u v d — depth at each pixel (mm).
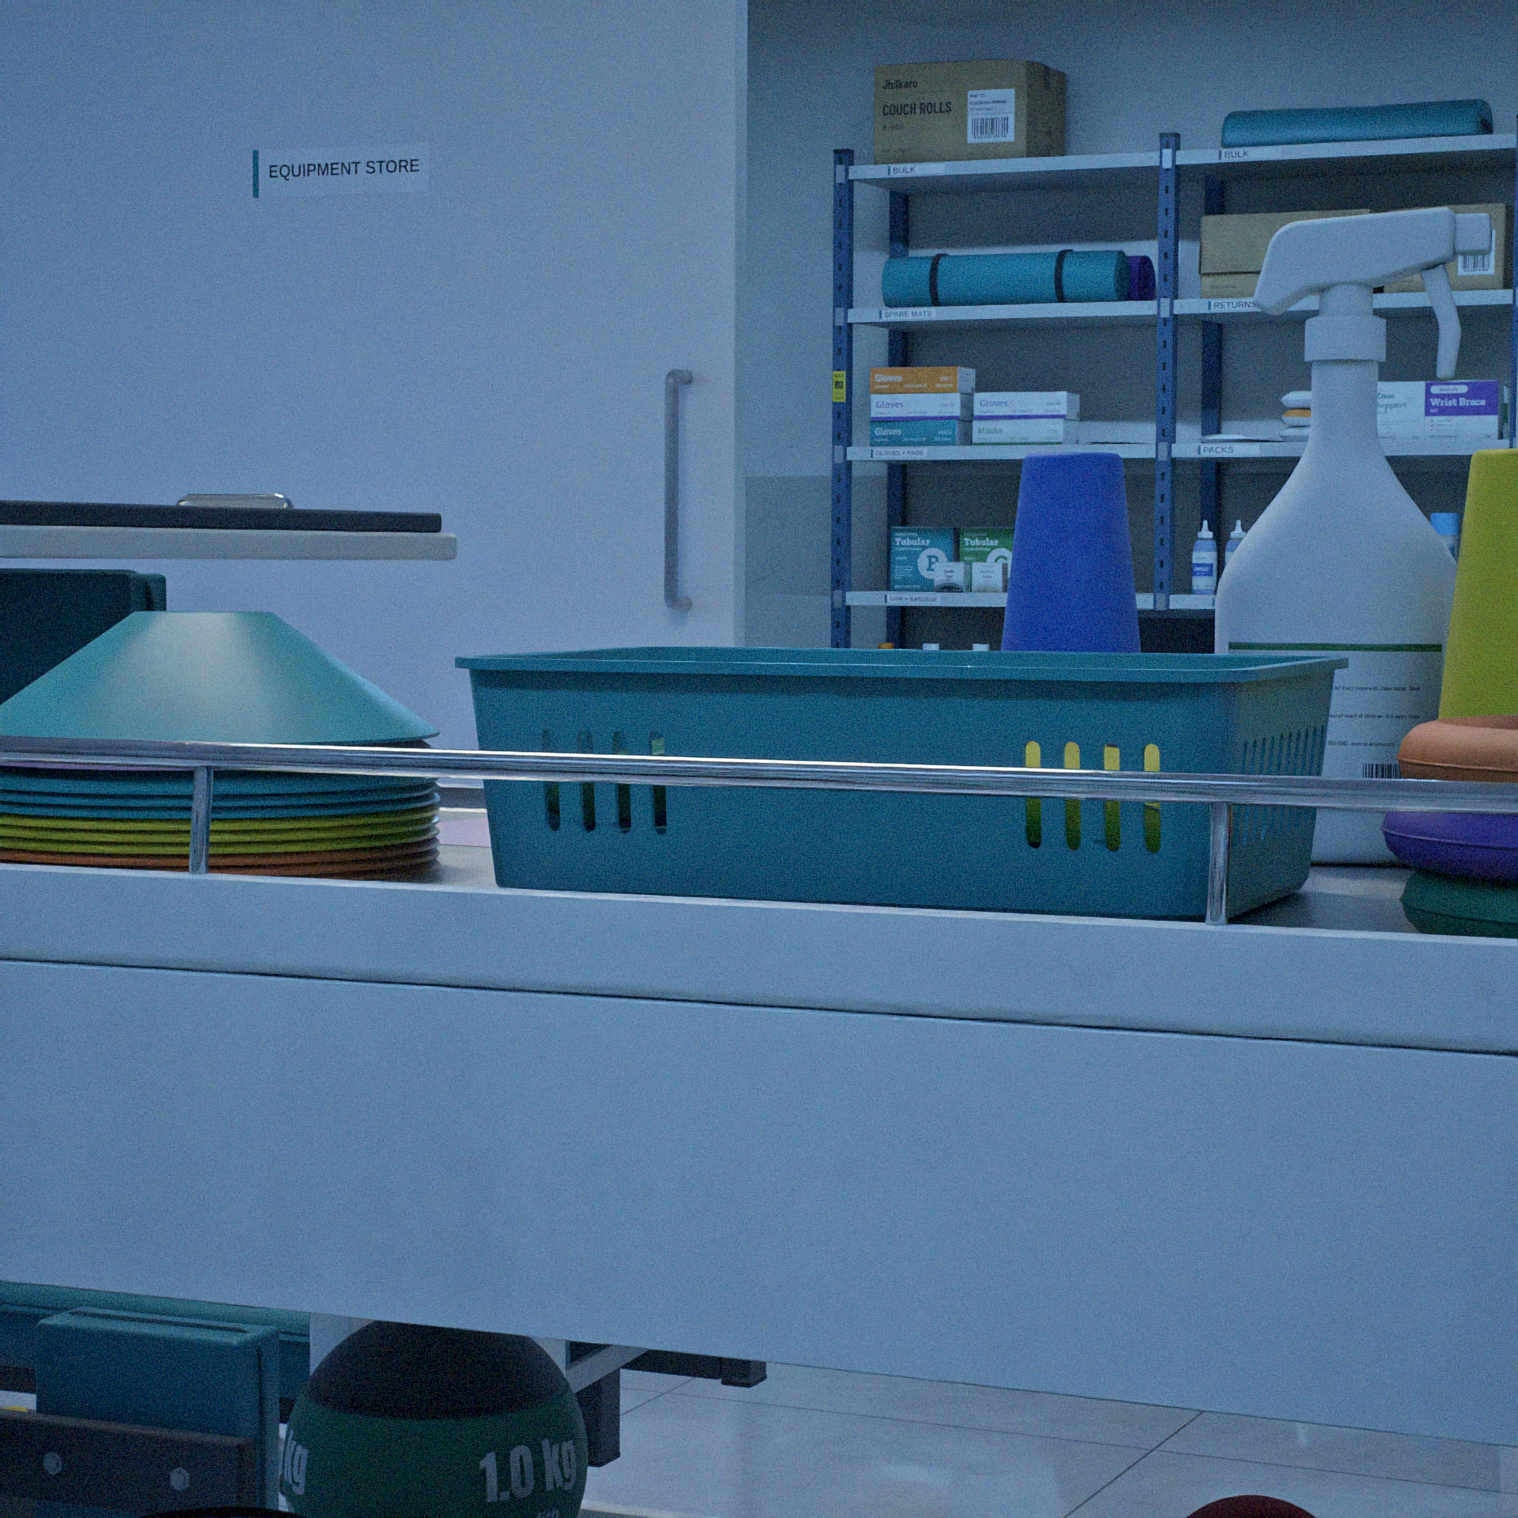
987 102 8417
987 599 8413
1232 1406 1078
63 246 5283
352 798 1334
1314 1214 1064
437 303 5023
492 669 1245
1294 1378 1069
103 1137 1247
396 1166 1197
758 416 9097
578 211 4922
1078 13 8684
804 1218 1134
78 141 5262
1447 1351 1049
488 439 4999
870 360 8959
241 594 5184
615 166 4894
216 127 5161
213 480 5194
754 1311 1144
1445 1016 1044
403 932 1192
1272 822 1245
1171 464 8209
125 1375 2080
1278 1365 1071
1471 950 1040
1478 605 1345
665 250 4869
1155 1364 1087
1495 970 1037
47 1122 1256
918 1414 3972
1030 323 8548
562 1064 1169
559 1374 1586
